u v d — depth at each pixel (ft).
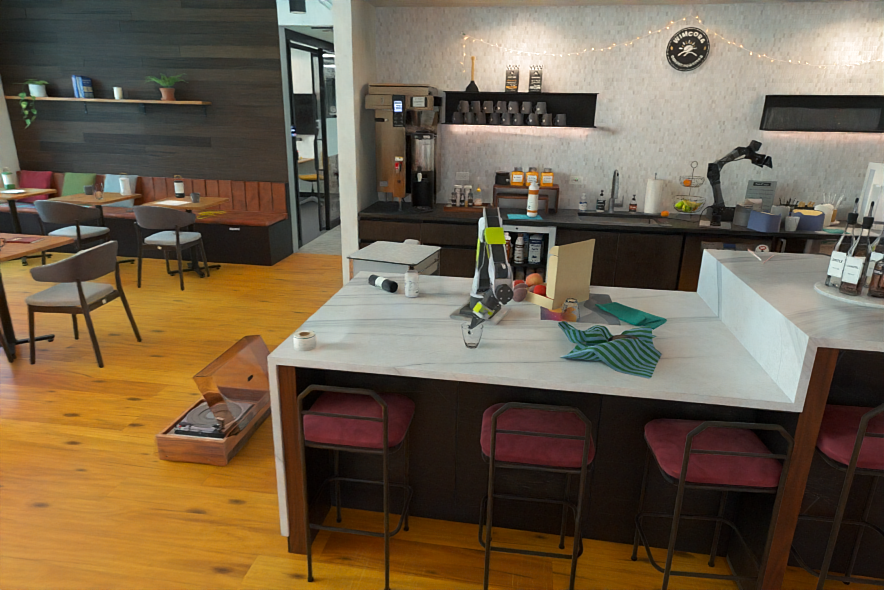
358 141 15.010
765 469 5.951
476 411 7.512
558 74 15.521
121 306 16.327
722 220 15.053
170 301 16.808
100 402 11.150
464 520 8.084
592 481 7.551
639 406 7.130
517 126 15.989
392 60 16.090
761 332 6.678
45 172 22.643
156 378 12.142
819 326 5.857
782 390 6.053
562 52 15.345
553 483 7.652
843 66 14.452
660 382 6.171
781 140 15.158
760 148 15.291
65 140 22.576
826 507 7.139
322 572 7.206
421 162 15.191
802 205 14.913
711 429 6.564
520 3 14.752
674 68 14.962
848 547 7.253
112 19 20.856
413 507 8.156
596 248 14.636
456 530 7.952
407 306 8.349
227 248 20.704
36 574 7.137
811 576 7.332
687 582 7.179
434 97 14.734
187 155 21.963
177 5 20.338
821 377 5.722
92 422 10.460
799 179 15.370
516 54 15.537
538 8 15.122
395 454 7.914
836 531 5.848
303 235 25.567
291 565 7.307
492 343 7.097
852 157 15.022
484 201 16.865
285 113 20.938
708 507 7.396
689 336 7.446
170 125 21.709
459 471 7.830
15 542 7.641
